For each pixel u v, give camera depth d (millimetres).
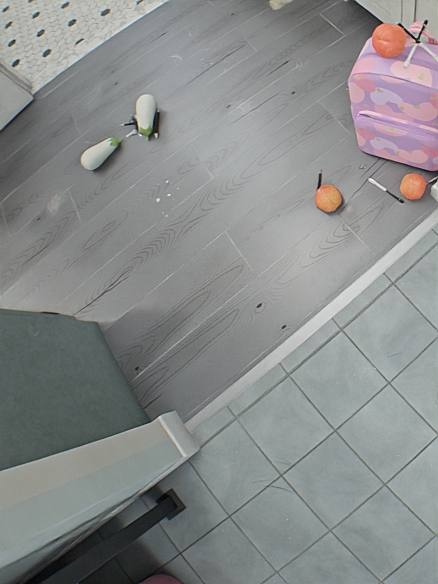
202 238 1099
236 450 843
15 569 395
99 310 974
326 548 742
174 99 1321
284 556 724
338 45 1451
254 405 901
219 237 1104
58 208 1107
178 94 1331
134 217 1114
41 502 375
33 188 1133
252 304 1023
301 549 736
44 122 1259
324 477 829
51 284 991
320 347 984
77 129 1250
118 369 895
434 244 1126
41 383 615
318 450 860
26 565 439
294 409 904
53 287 988
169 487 776
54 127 1251
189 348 954
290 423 887
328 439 874
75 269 1022
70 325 838
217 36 1463
